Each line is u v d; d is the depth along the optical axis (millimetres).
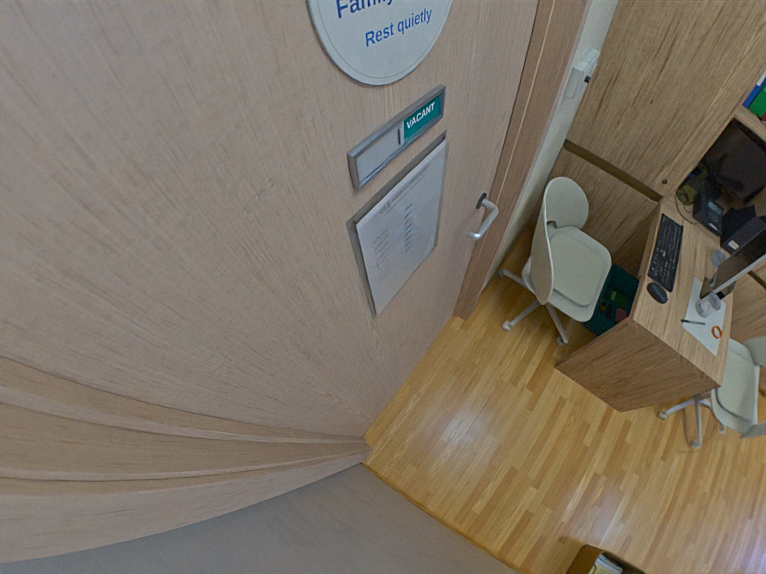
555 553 1217
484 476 1426
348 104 257
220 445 309
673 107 895
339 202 336
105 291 157
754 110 718
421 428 1548
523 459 1451
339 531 515
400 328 905
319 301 421
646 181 1222
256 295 302
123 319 179
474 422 1550
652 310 995
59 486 97
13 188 83
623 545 1183
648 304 1006
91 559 122
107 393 183
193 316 240
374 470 1442
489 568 914
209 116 162
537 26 469
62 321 135
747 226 945
